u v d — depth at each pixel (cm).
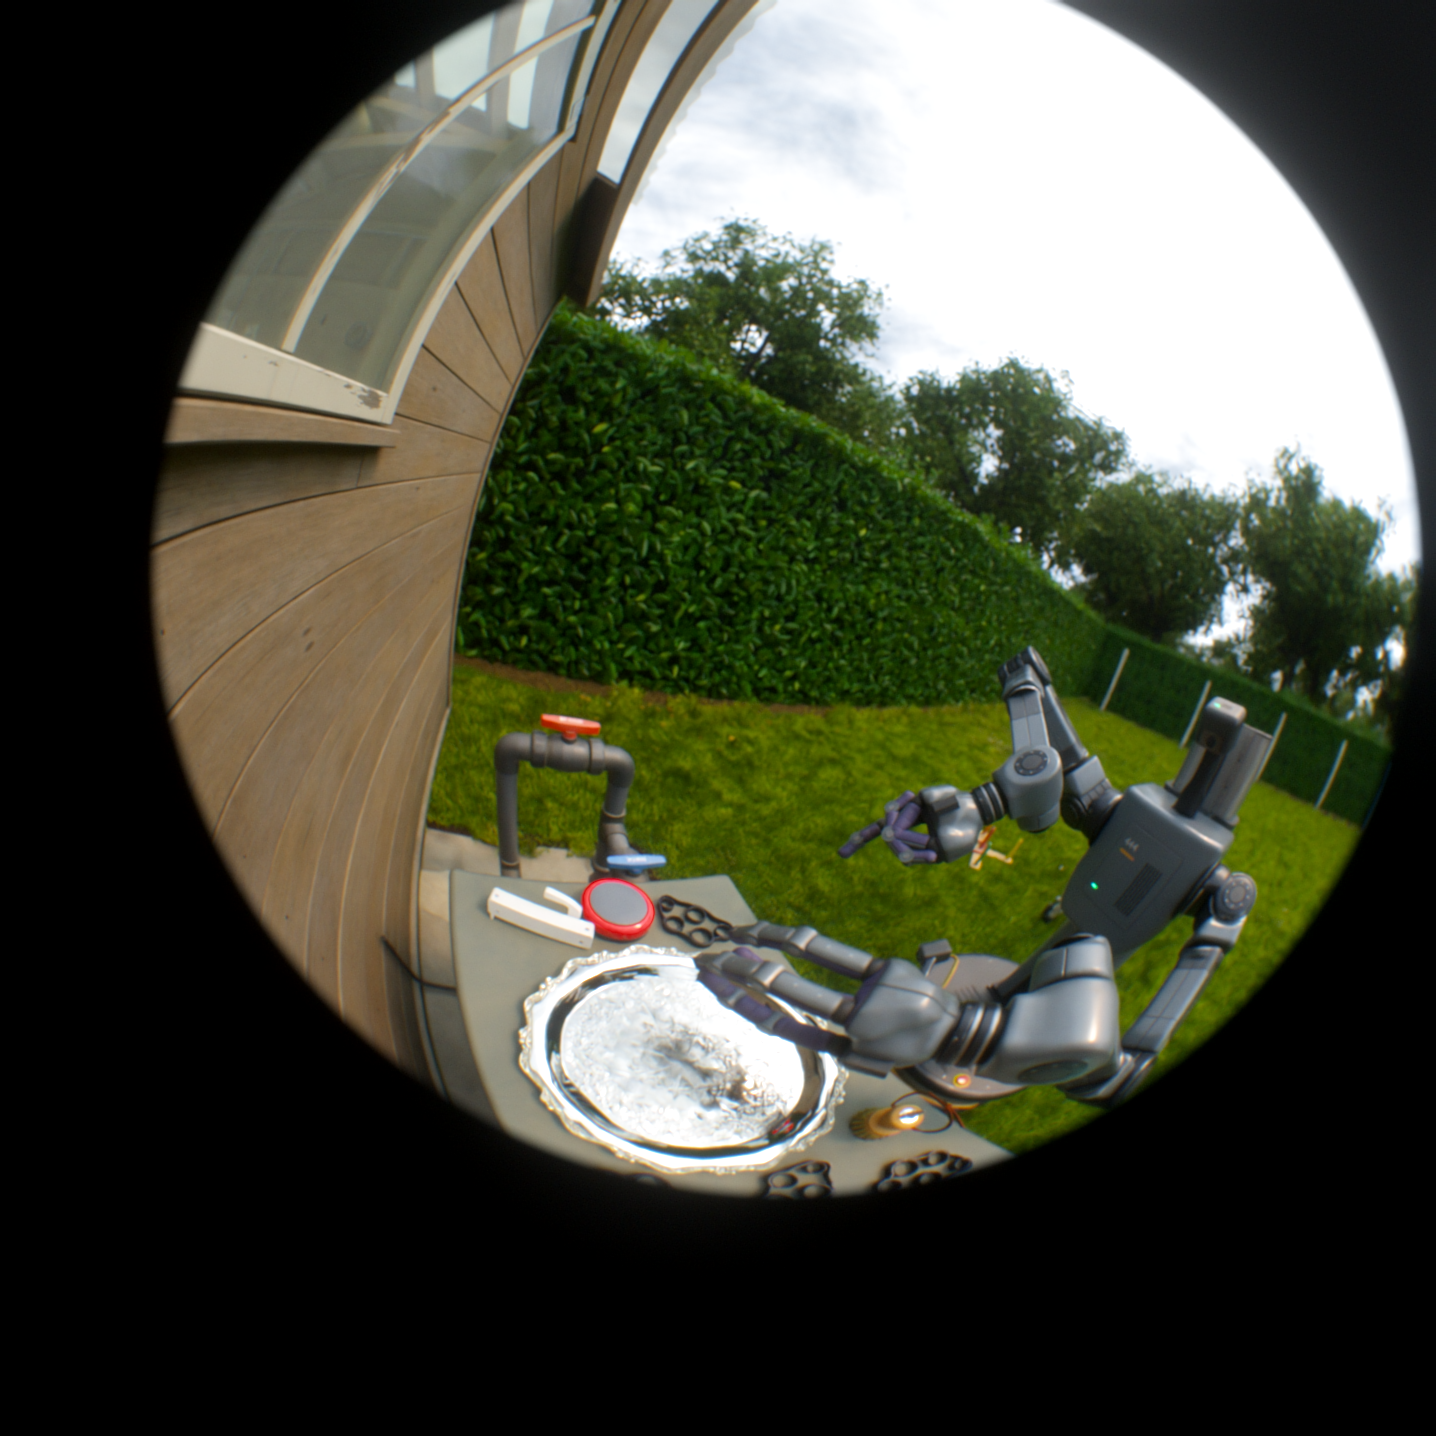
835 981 78.4
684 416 221.5
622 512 222.9
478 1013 10.6
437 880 57.8
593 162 54.8
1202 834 29.1
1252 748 33.0
